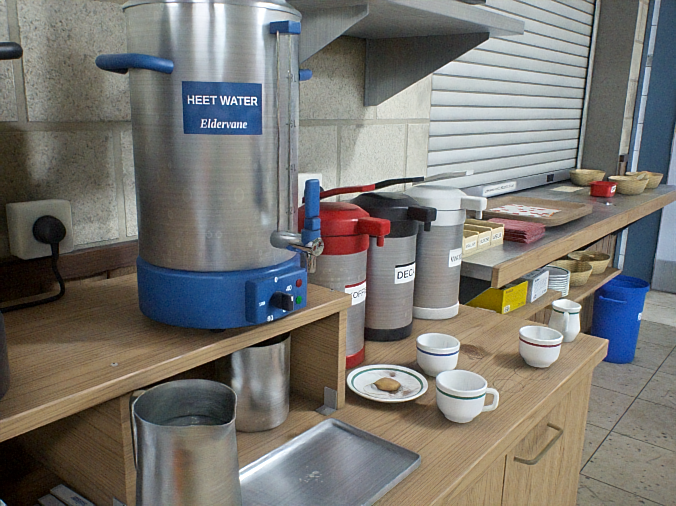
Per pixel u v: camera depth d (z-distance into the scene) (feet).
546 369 3.929
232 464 2.034
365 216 3.717
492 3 8.040
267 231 2.574
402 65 4.818
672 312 13.372
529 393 3.593
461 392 3.140
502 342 4.363
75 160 3.242
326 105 4.716
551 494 4.268
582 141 11.468
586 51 11.052
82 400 2.086
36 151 3.079
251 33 2.347
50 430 2.672
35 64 3.004
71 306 2.926
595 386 9.716
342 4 3.277
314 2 3.232
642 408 9.039
